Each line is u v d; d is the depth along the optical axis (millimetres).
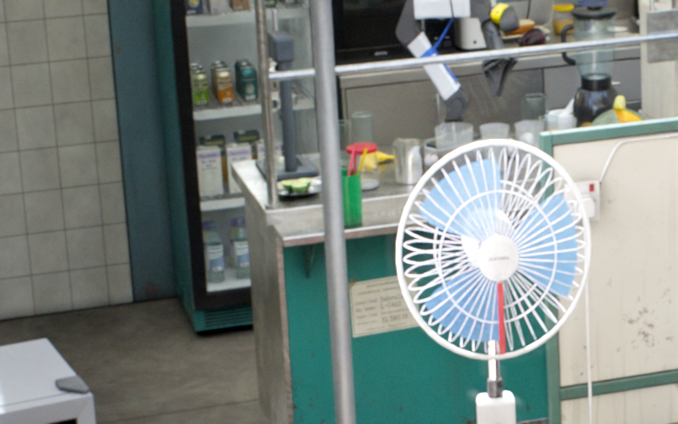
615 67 8044
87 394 4489
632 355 5010
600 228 4899
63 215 8099
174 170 7870
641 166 4895
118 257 8212
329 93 4626
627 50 8030
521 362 6292
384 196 5995
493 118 7929
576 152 4832
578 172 4846
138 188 8171
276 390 6244
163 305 8228
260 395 6583
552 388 4953
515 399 6316
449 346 4425
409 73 7762
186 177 7598
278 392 6209
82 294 8201
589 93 6495
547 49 6062
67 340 7851
